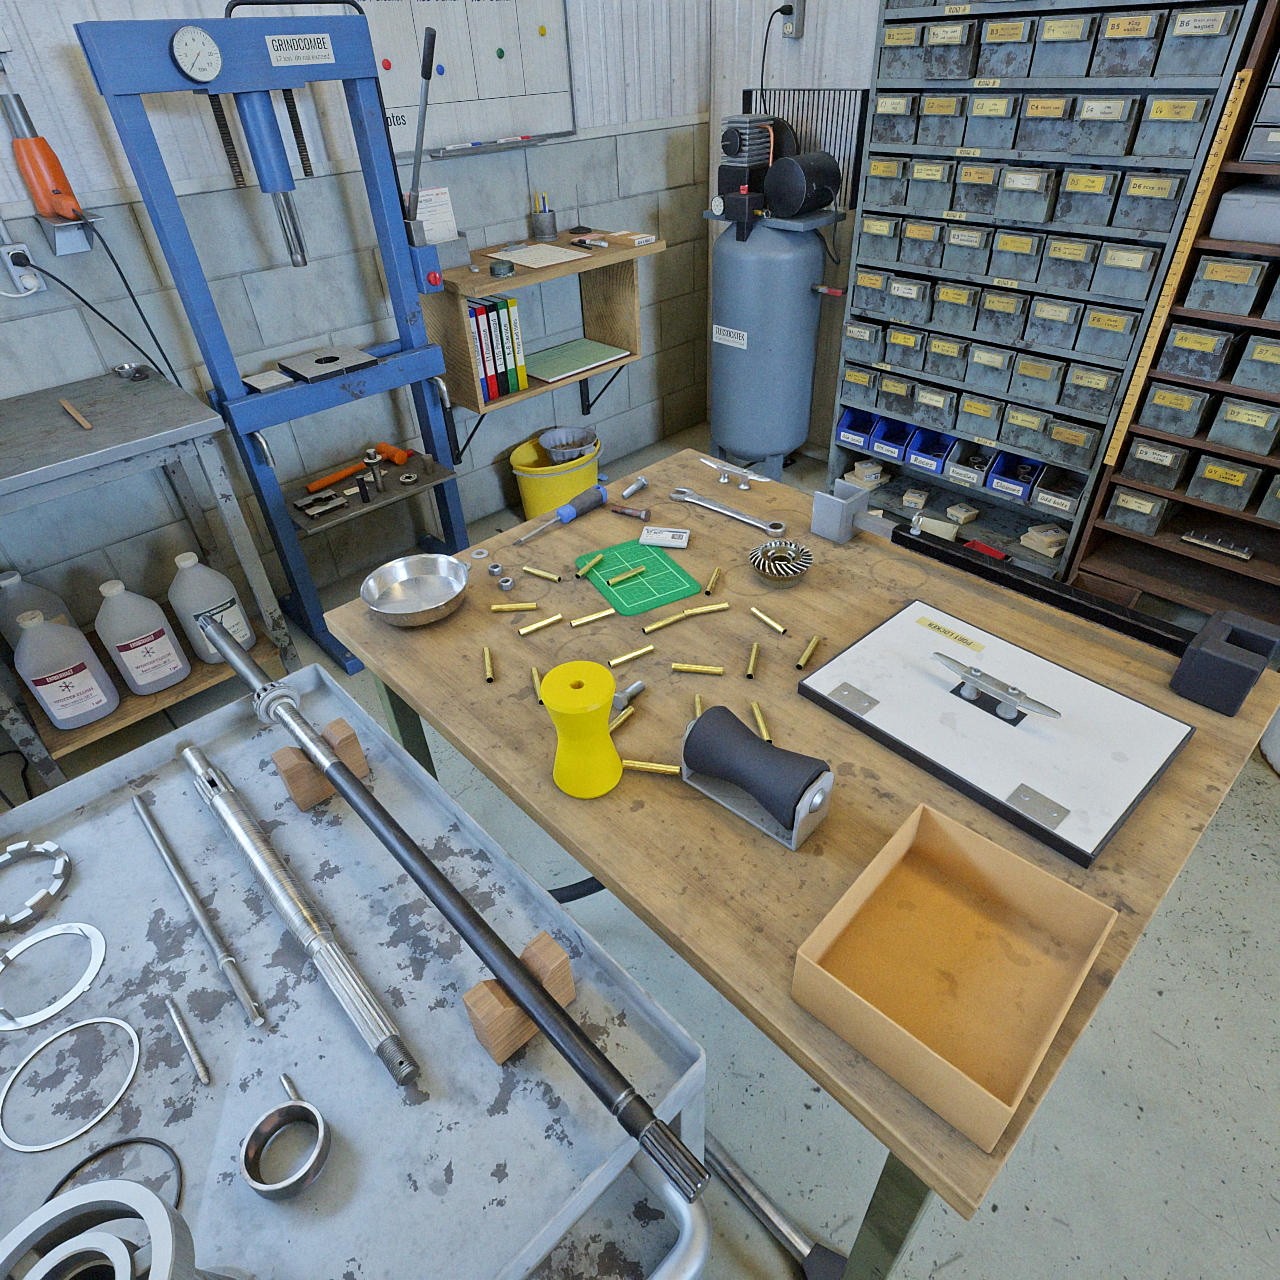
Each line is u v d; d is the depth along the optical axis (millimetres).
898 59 2205
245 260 2163
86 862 787
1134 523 2296
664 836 783
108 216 1921
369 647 1053
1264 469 2052
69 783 831
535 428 3099
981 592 1094
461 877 754
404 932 709
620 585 1141
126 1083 612
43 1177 564
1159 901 703
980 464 2707
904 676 933
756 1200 1220
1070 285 2142
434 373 2303
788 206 2537
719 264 2721
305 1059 623
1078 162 2005
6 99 1669
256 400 1993
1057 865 737
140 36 1579
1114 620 967
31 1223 391
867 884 677
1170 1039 1420
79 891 759
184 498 2234
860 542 1214
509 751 886
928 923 692
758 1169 1285
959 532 2733
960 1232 1206
